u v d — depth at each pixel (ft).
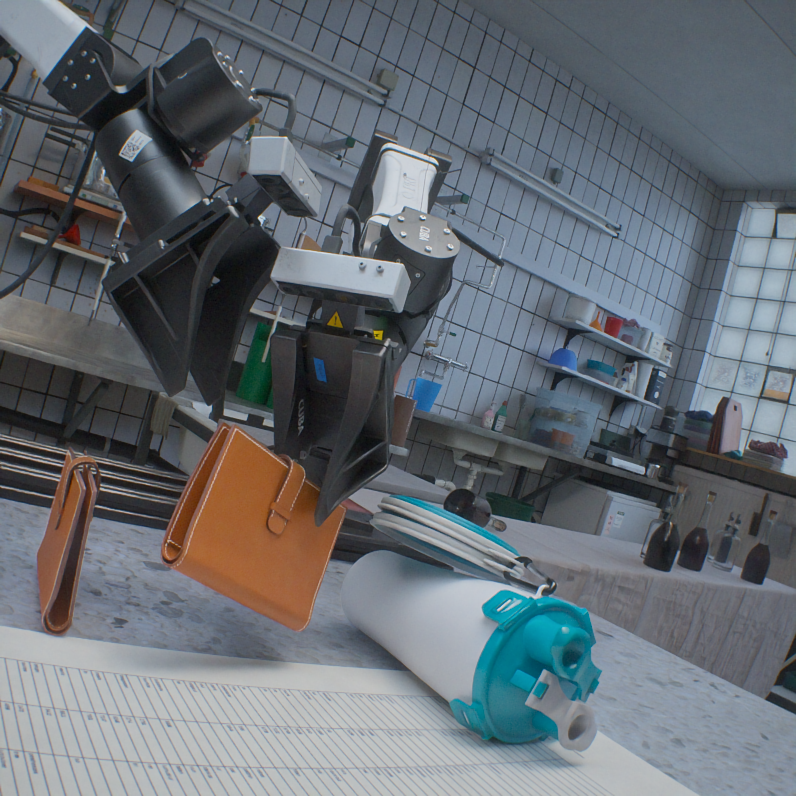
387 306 1.675
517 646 1.596
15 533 1.989
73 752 1.077
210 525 1.505
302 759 1.314
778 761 1.914
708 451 17.691
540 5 13.521
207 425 8.293
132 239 11.918
